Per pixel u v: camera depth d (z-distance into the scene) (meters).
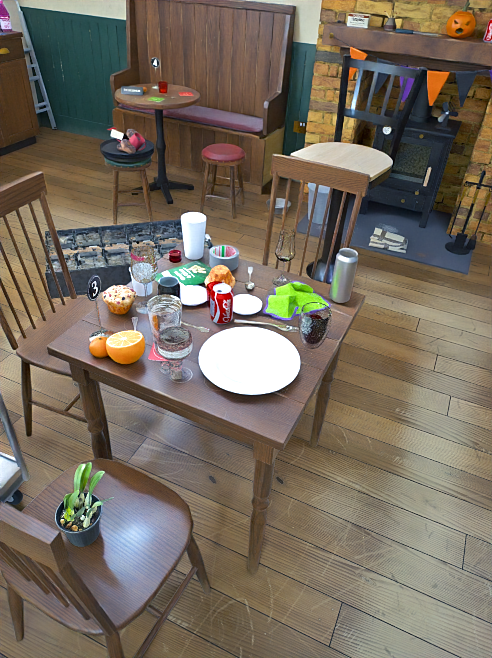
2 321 1.698
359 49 3.250
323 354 1.397
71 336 1.402
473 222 3.546
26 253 3.156
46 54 4.687
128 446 2.016
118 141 3.459
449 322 2.806
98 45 4.419
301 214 3.819
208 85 4.154
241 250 3.330
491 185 3.369
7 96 4.262
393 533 1.776
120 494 1.334
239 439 1.287
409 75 2.594
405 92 3.086
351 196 4.112
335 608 1.565
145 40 4.169
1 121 4.270
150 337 1.417
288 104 4.012
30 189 1.738
